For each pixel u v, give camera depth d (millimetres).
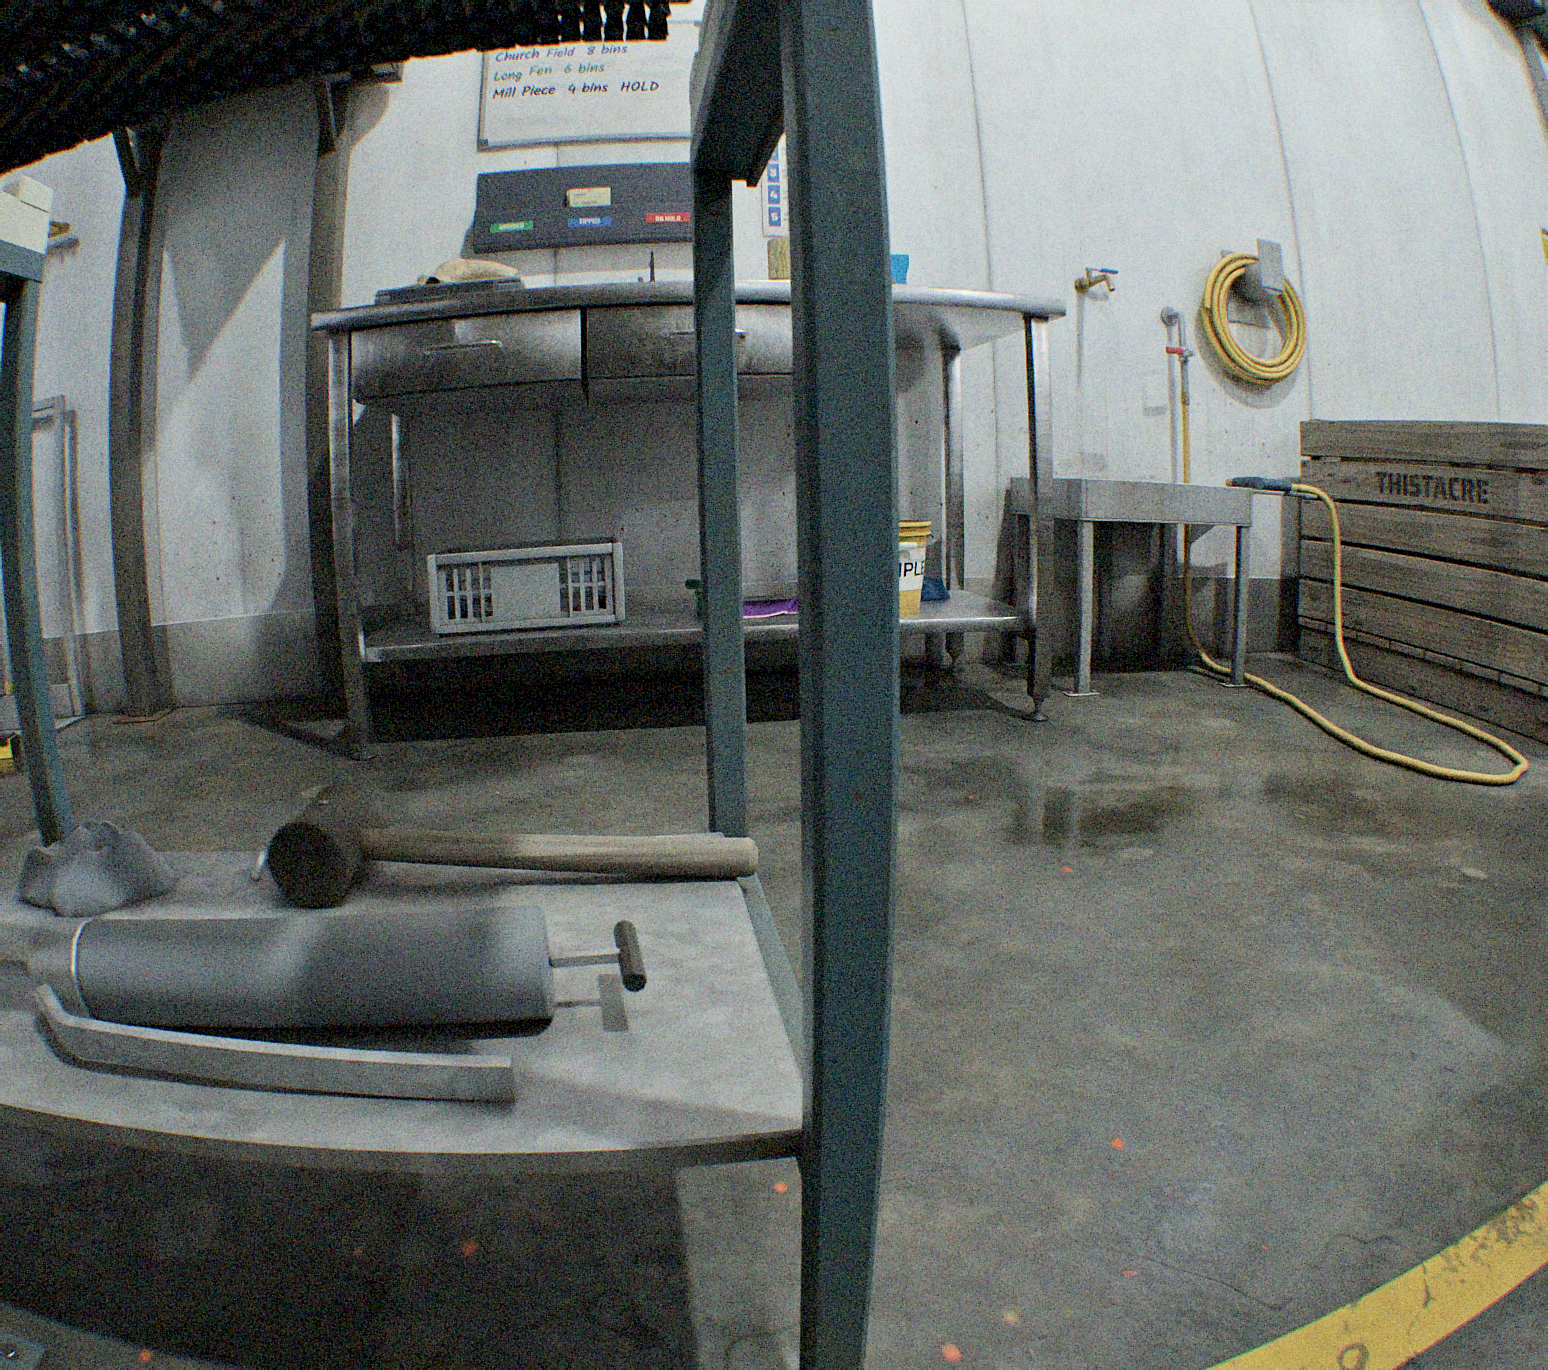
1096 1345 463
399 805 1553
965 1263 559
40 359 2069
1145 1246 547
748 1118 381
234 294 2146
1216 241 2462
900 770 1695
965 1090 768
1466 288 2604
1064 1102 735
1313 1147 611
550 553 1907
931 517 2548
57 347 2073
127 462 2078
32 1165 556
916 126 2288
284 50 402
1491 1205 470
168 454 2217
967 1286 536
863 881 315
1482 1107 589
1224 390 2574
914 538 2052
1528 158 2506
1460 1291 400
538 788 1641
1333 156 2431
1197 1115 687
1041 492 1890
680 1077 412
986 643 2644
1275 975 894
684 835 719
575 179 2209
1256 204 2447
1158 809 1433
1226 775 1580
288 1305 488
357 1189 627
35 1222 490
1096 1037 829
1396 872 1102
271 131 2040
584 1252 582
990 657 2655
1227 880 1148
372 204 2151
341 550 1732
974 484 2542
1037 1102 740
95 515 2215
